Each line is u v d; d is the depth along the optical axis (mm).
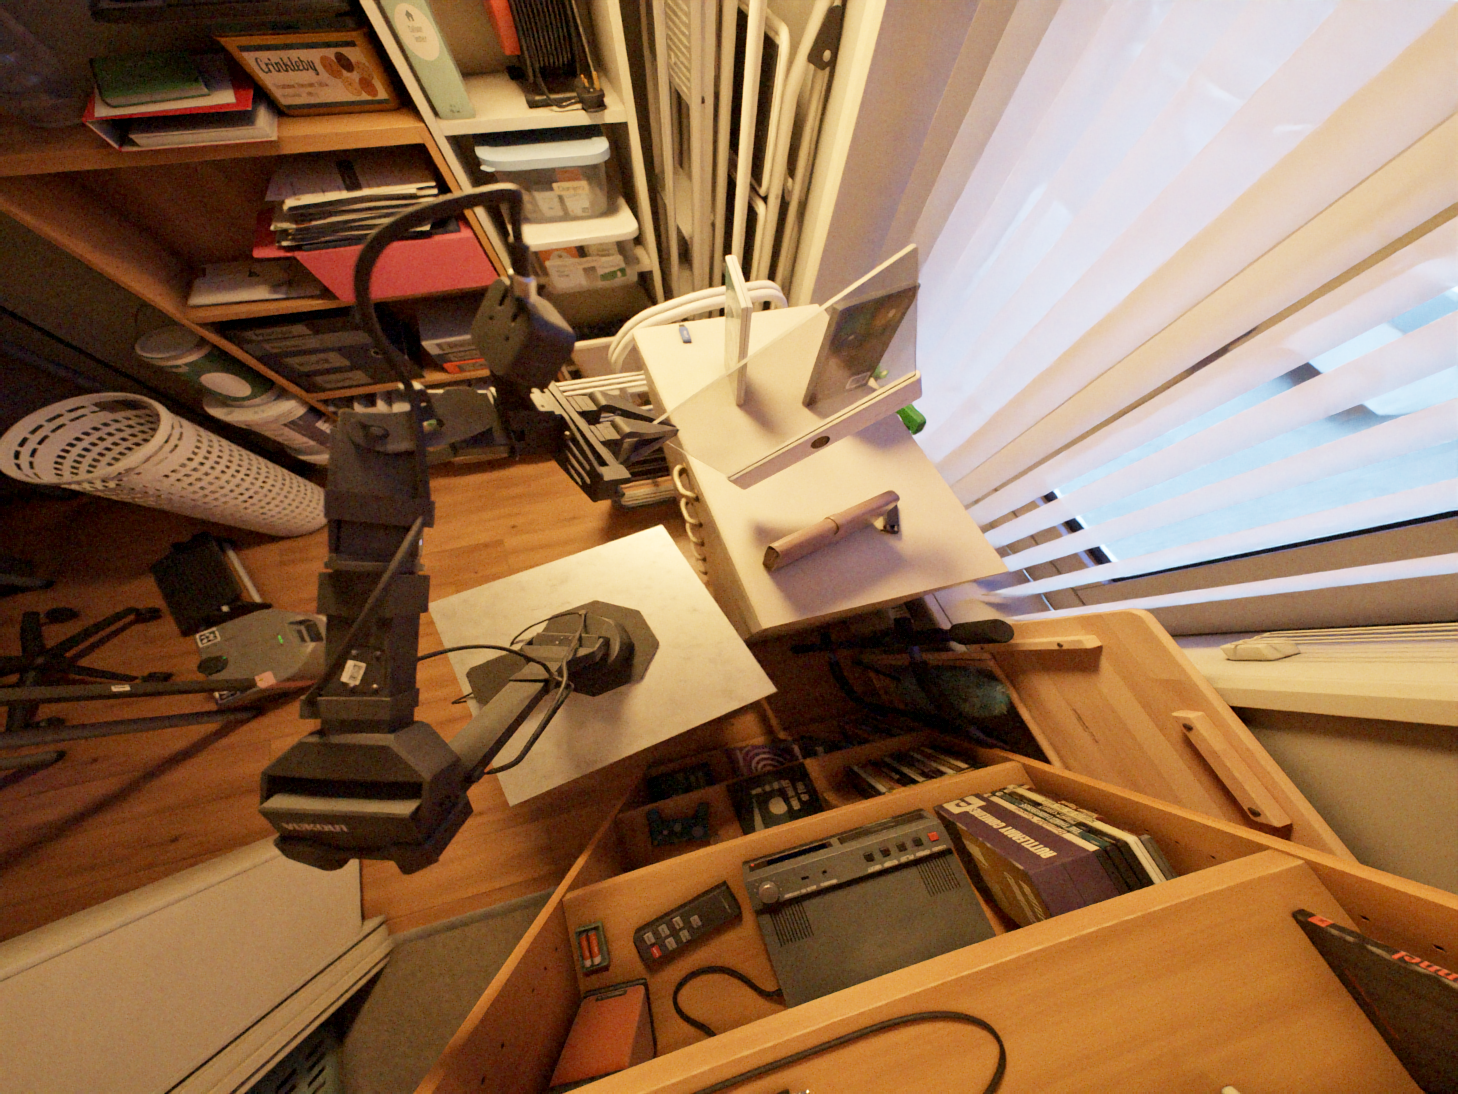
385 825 224
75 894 1078
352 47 643
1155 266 470
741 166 721
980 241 602
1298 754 394
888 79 574
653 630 673
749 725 1288
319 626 1270
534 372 205
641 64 848
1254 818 408
